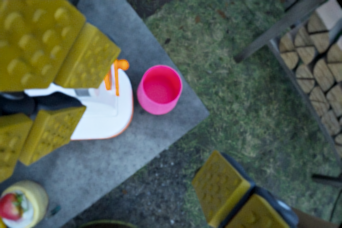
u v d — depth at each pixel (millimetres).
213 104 908
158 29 906
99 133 270
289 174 928
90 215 766
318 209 935
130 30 346
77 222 753
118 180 312
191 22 946
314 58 669
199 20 950
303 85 714
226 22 978
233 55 958
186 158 857
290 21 572
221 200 53
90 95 169
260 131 930
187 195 837
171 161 845
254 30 1001
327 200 952
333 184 800
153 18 917
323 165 971
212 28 960
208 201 58
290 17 562
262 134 930
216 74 930
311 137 977
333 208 951
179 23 935
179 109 342
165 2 938
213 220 52
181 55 914
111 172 311
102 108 241
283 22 597
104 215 774
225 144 892
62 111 52
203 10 966
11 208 223
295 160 943
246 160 892
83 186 302
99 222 740
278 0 1064
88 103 202
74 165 304
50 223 286
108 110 262
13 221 234
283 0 1069
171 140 333
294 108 980
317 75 631
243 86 945
